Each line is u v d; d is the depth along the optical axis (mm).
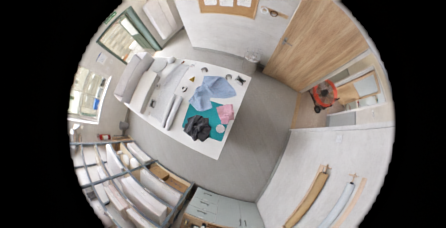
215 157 842
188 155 1704
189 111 867
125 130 1685
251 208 1347
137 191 615
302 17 366
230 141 1746
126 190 507
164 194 1013
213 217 909
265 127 1780
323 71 910
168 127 810
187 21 983
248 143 1749
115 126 1280
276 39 1019
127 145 1320
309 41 634
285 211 794
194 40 1574
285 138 1771
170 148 1703
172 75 896
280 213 842
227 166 1706
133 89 796
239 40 1345
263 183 1687
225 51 1780
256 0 438
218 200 1371
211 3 584
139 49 1947
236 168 1706
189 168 1682
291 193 935
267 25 826
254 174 1702
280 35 906
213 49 1800
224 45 1591
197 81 896
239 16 806
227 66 1868
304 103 1848
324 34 374
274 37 998
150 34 1115
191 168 1683
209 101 876
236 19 879
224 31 1201
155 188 1015
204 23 1049
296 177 1031
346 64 450
